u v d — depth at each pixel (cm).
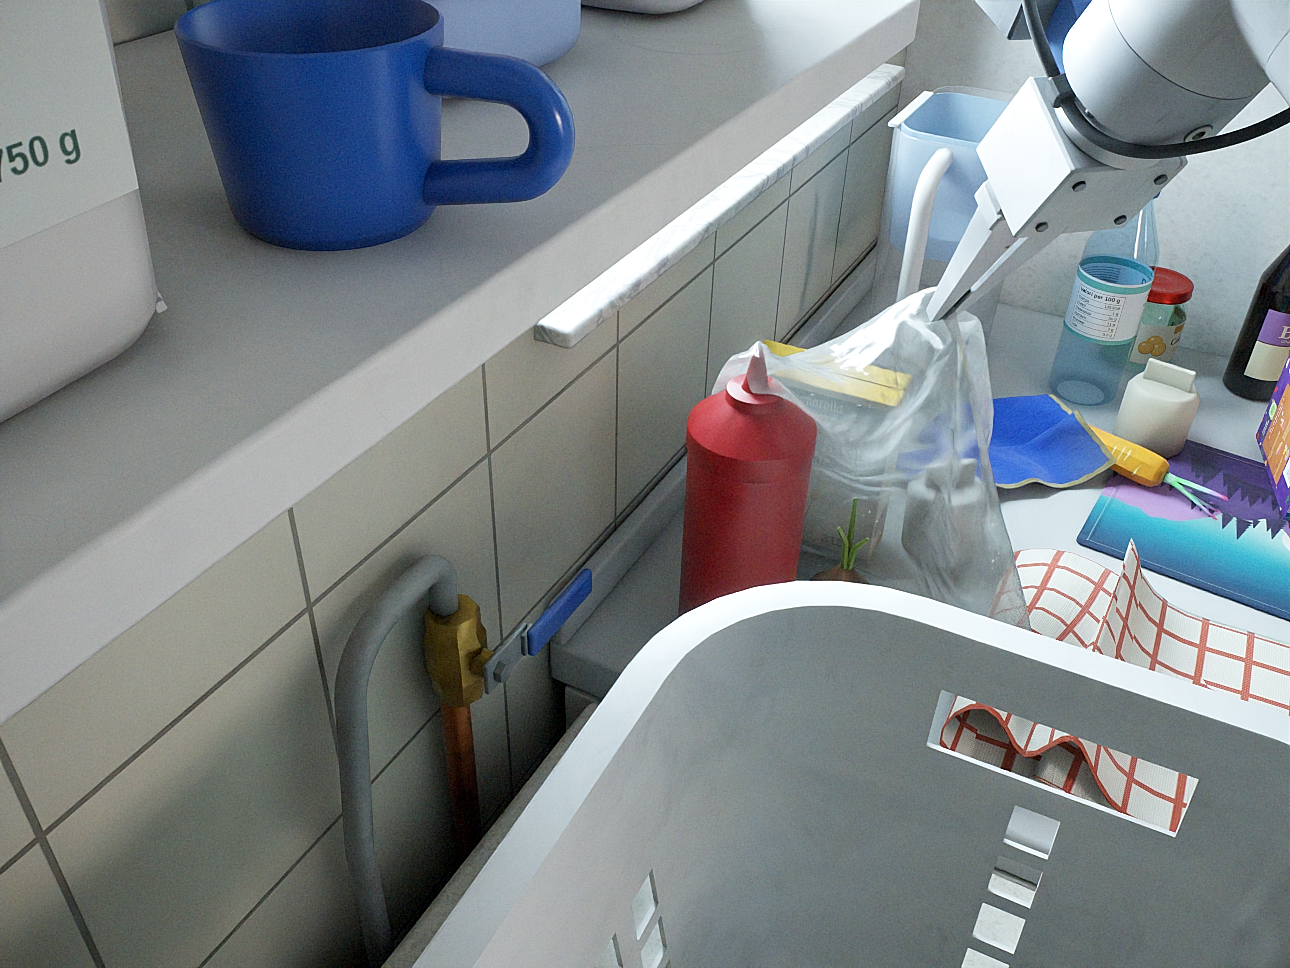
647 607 83.1
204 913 54.4
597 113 32.1
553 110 23.1
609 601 83.6
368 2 25.6
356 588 57.5
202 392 19.6
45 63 16.8
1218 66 44.3
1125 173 52.0
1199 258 113.2
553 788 42.6
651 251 73.6
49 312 18.3
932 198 92.0
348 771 57.4
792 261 103.9
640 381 81.4
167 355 20.6
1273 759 45.9
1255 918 48.1
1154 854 49.8
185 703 48.7
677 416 90.0
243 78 21.7
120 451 18.1
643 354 80.5
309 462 19.9
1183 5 43.2
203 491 17.8
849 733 53.8
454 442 61.7
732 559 71.2
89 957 48.1
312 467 20.0
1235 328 115.0
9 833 42.2
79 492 17.2
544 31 33.9
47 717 42.2
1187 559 89.1
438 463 60.9
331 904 64.8
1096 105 48.2
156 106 31.4
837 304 116.0
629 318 76.6
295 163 22.7
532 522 72.9
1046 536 91.4
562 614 67.3
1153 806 69.0
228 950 57.1
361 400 20.6
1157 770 71.3
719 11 41.7
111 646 44.0
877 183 121.6
